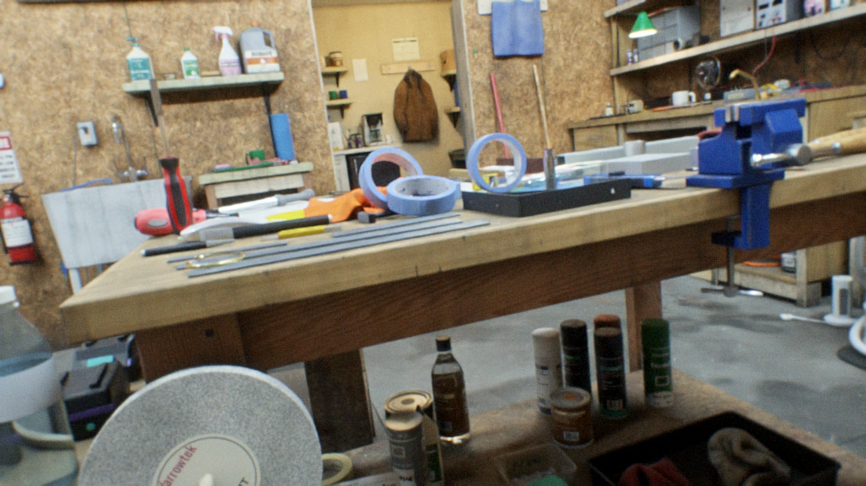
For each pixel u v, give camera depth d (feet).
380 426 5.935
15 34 9.202
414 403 3.939
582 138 12.050
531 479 3.493
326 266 1.712
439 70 19.302
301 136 10.793
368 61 18.513
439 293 2.119
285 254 1.805
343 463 3.877
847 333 6.870
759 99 3.401
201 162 10.310
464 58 11.706
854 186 2.353
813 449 3.301
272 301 1.676
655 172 2.898
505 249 1.894
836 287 7.058
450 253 1.834
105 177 9.870
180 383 1.605
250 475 1.671
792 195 2.257
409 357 7.732
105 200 8.187
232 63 9.950
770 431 3.538
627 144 3.383
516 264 2.204
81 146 9.694
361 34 18.324
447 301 2.134
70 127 9.607
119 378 2.369
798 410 5.321
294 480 1.711
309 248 1.916
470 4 11.467
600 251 2.317
